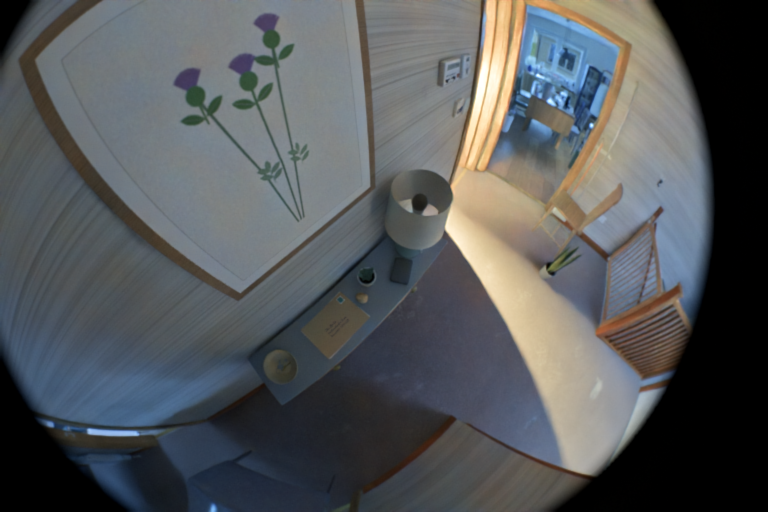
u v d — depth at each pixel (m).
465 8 0.471
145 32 0.101
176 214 0.245
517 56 1.094
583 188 1.162
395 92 0.484
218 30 0.160
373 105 0.456
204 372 0.522
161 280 0.283
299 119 0.321
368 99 0.403
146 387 0.317
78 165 0.106
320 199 0.469
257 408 0.992
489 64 1.288
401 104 0.529
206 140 0.232
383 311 0.738
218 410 0.868
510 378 0.855
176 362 0.392
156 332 0.307
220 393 0.720
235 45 0.187
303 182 0.405
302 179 0.398
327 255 0.683
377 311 0.742
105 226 0.172
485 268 1.488
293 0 0.190
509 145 2.490
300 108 0.310
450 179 1.417
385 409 0.951
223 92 0.214
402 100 0.523
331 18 0.242
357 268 0.873
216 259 0.340
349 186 0.523
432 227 0.592
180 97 0.177
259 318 0.593
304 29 0.230
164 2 0.093
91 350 0.156
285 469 0.630
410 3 0.331
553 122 2.096
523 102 2.570
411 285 0.788
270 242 0.425
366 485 0.515
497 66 1.261
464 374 1.000
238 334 0.555
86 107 0.090
